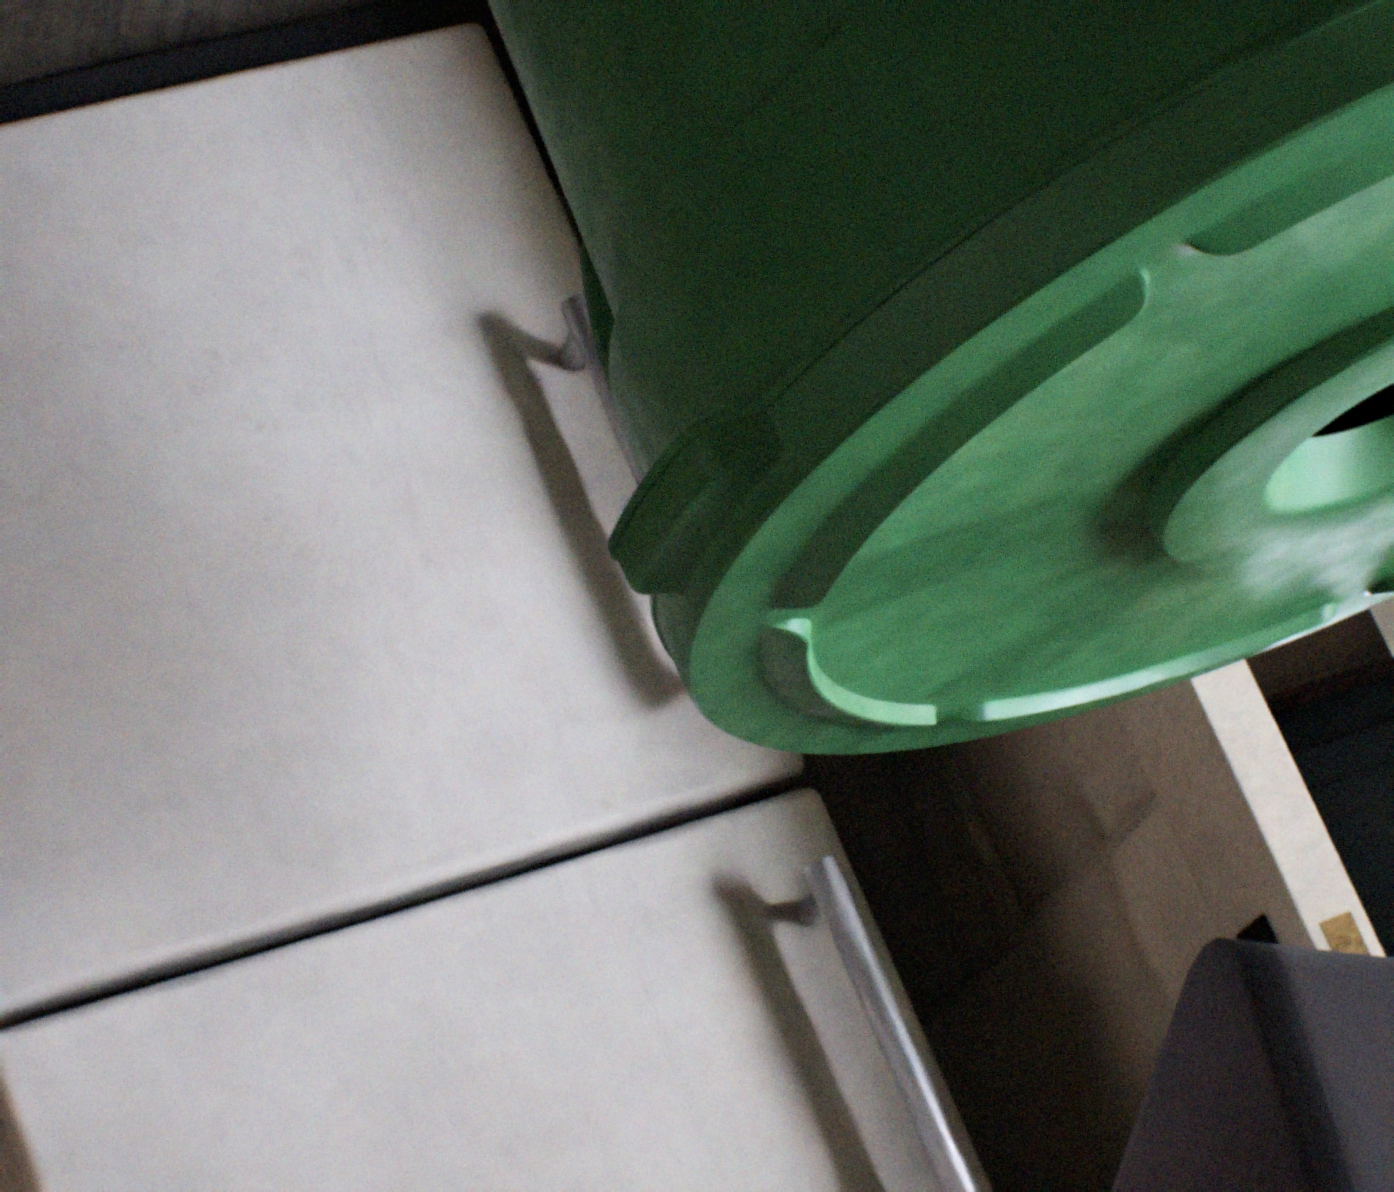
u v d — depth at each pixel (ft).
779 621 4.072
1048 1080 7.319
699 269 3.834
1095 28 3.409
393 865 6.447
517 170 7.282
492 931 6.434
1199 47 3.349
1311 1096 0.318
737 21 3.799
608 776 6.652
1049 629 4.635
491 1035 6.332
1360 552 4.957
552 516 6.897
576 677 6.737
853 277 3.594
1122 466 4.043
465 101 7.335
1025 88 3.444
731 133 3.752
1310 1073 0.322
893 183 3.548
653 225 4.031
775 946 6.568
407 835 6.484
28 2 6.955
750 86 3.787
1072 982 7.057
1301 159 3.295
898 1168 6.408
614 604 6.837
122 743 6.423
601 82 4.089
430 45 7.385
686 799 6.678
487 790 6.572
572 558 6.863
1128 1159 0.371
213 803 6.413
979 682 4.757
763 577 3.887
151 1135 6.067
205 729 6.481
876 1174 6.391
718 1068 6.416
